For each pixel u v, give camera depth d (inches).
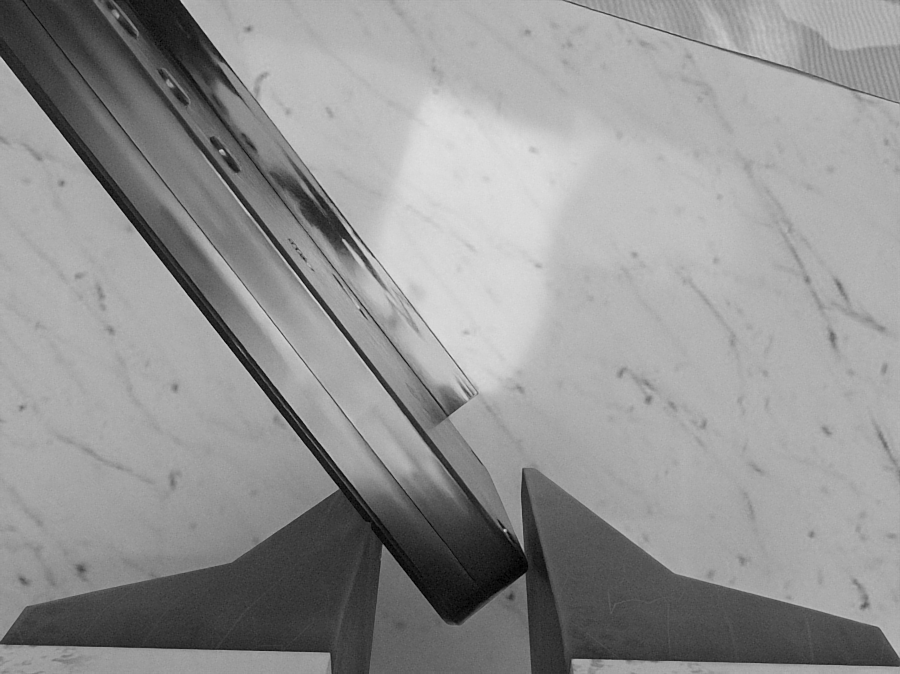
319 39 7.52
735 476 7.96
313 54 7.52
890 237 7.93
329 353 4.48
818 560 8.05
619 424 7.86
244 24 7.47
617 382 7.84
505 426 7.80
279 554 4.09
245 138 7.05
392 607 7.82
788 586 8.04
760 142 7.81
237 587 3.72
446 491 4.56
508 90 7.64
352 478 4.51
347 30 7.53
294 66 7.52
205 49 6.99
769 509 7.99
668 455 7.91
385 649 7.84
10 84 7.38
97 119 4.34
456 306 7.71
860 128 7.86
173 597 3.61
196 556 7.69
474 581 4.59
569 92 7.68
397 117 7.60
